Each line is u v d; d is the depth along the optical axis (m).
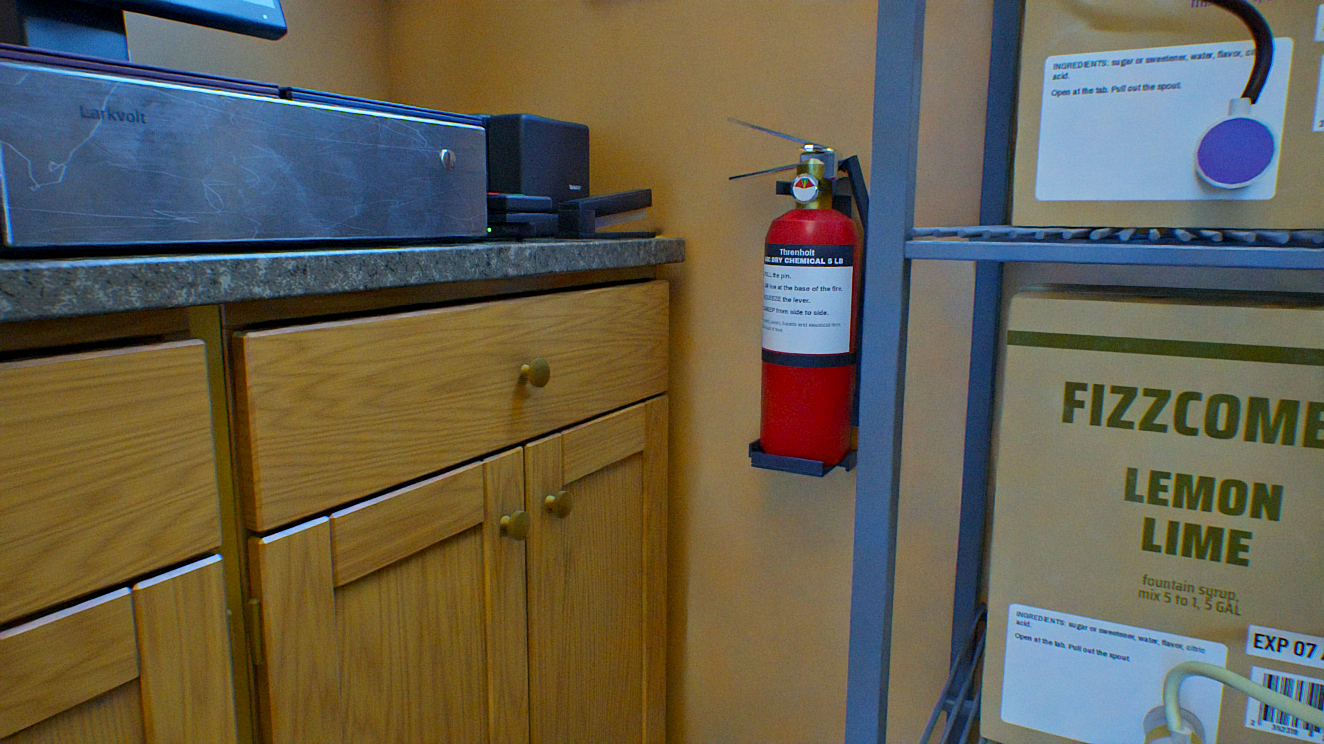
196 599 0.583
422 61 1.354
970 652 1.029
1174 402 0.658
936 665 1.095
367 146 0.701
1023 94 0.682
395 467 0.732
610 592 1.073
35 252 0.518
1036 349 0.697
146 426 0.544
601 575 1.051
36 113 0.493
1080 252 0.522
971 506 1.004
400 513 0.741
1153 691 0.694
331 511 0.686
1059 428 0.698
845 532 1.129
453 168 0.789
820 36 1.053
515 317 0.855
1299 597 0.639
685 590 1.260
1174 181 0.639
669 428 1.234
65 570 0.509
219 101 0.588
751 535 1.195
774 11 1.075
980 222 0.955
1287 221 0.609
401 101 1.386
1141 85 0.641
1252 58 0.606
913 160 0.573
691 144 1.155
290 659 0.655
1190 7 0.619
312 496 0.660
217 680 0.602
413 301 0.762
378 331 0.703
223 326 0.608
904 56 0.554
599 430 1.008
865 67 1.032
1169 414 0.661
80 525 0.514
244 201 0.610
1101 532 0.695
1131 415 0.673
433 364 0.761
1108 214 0.664
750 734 1.242
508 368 0.852
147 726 0.564
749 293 1.145
